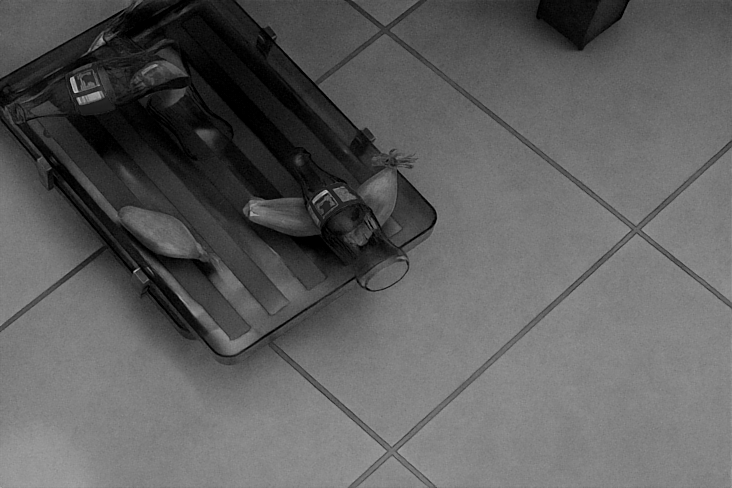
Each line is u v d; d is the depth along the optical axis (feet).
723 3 5.546
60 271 4.947
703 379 4.916
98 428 4.730
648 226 5.141
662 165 5.244
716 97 5.374
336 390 4.828
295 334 4.901
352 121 5.247
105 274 4.951
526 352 4.921
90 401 4.766
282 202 4.731
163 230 4.663
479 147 5.233
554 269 5.052
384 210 4.727
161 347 4.856
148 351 4.847
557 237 5.103
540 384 4.877
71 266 4.957
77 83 4.683
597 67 5.398
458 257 5.051
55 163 4.763
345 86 5.305
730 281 5.071
